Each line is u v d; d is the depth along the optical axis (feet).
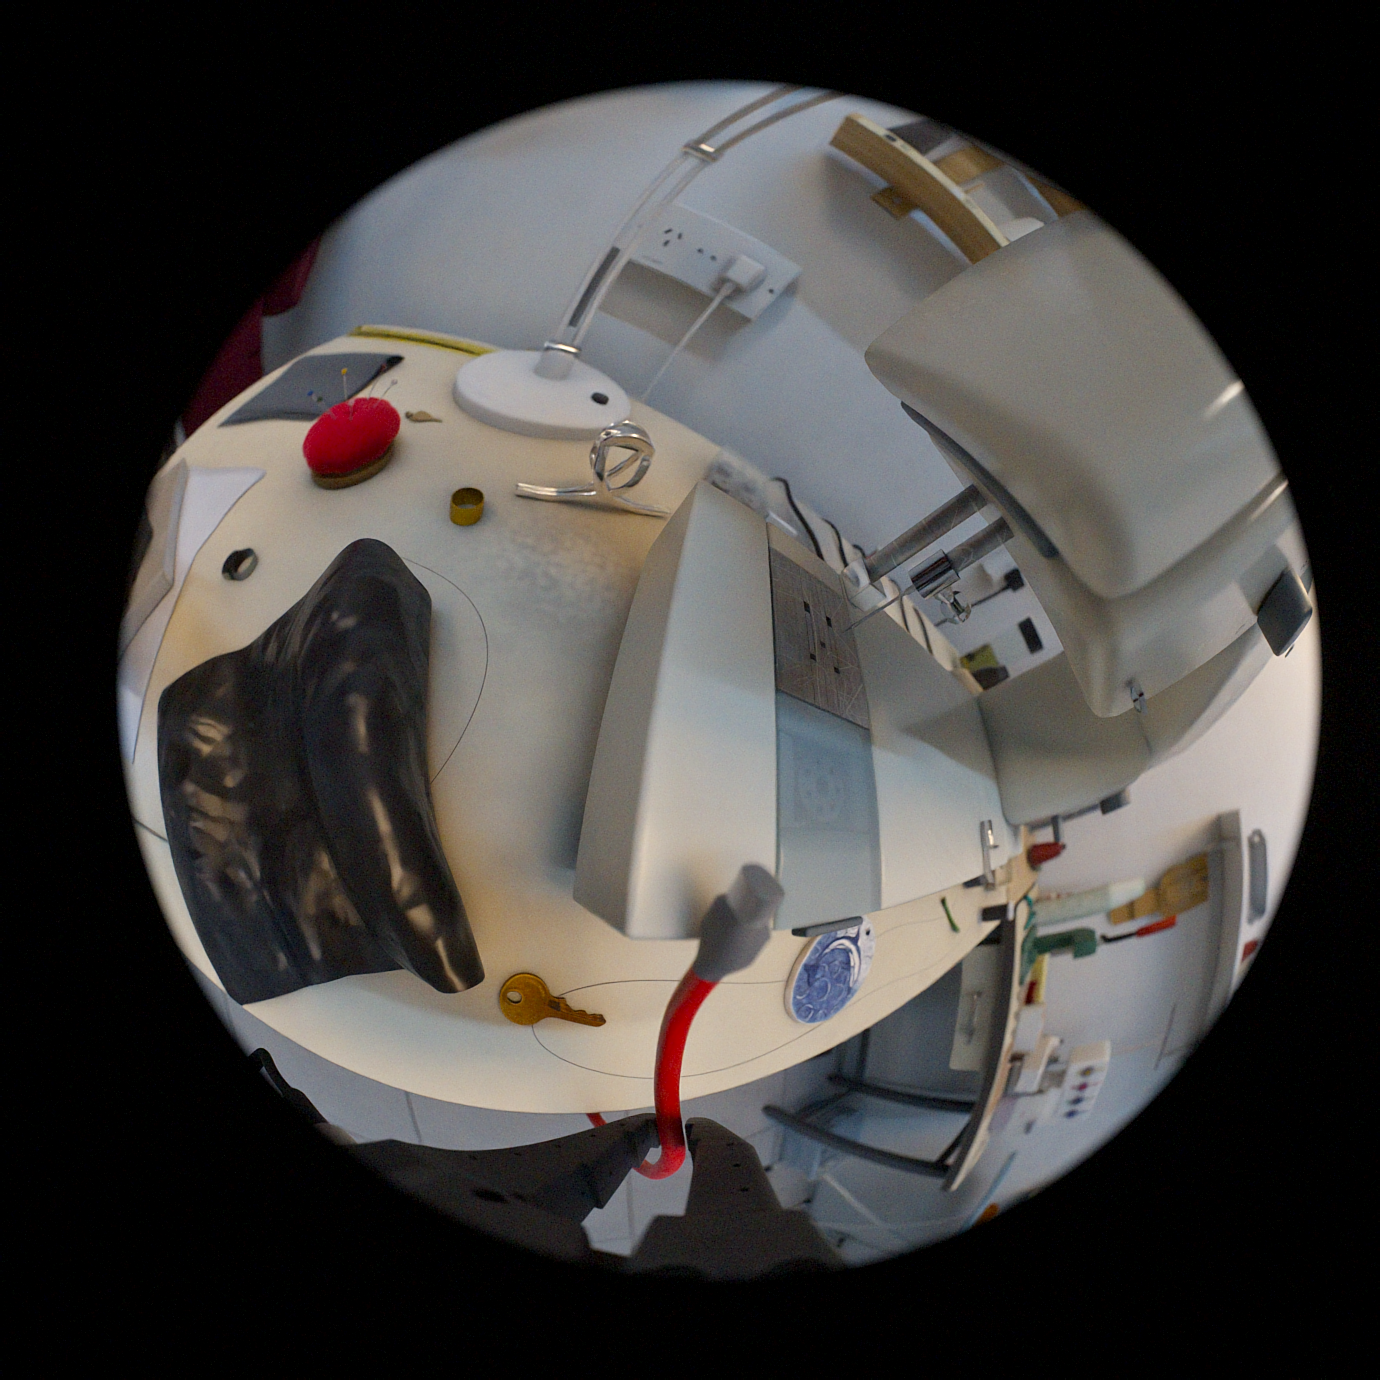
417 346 0.463
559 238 0.400
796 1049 0.383
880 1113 1.624
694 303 0.735
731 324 0.811
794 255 0.527
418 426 0.429
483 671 0.401
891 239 0.370
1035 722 0.644
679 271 0.567
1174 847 0.879
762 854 0.217
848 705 0.354
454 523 0.438
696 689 0.244
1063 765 0.543
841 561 1.309
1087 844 1.822
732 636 0.289
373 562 0.225
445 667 0.369
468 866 0.296
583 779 0.431
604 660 0.523
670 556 0.336
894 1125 1.344
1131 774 0.355
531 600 0.484
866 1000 0.511
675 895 0.173
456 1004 0.198
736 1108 1.718
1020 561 0.248
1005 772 0.680
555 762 0.418
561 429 0.634
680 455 0.944
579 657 0.499
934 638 1.788
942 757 0.475
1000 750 0.712
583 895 0.224
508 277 0.495
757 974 0.431
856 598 0.343
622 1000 0.315
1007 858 0.613
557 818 0.389
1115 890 1.095
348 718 0.168
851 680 0.379
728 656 0.276
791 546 0.434
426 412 0.442
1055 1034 0.919
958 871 0.385
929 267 0.427
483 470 0.506
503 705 0.403
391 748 0.201
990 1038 0.959
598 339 0.841
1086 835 1.870
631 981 0.336
